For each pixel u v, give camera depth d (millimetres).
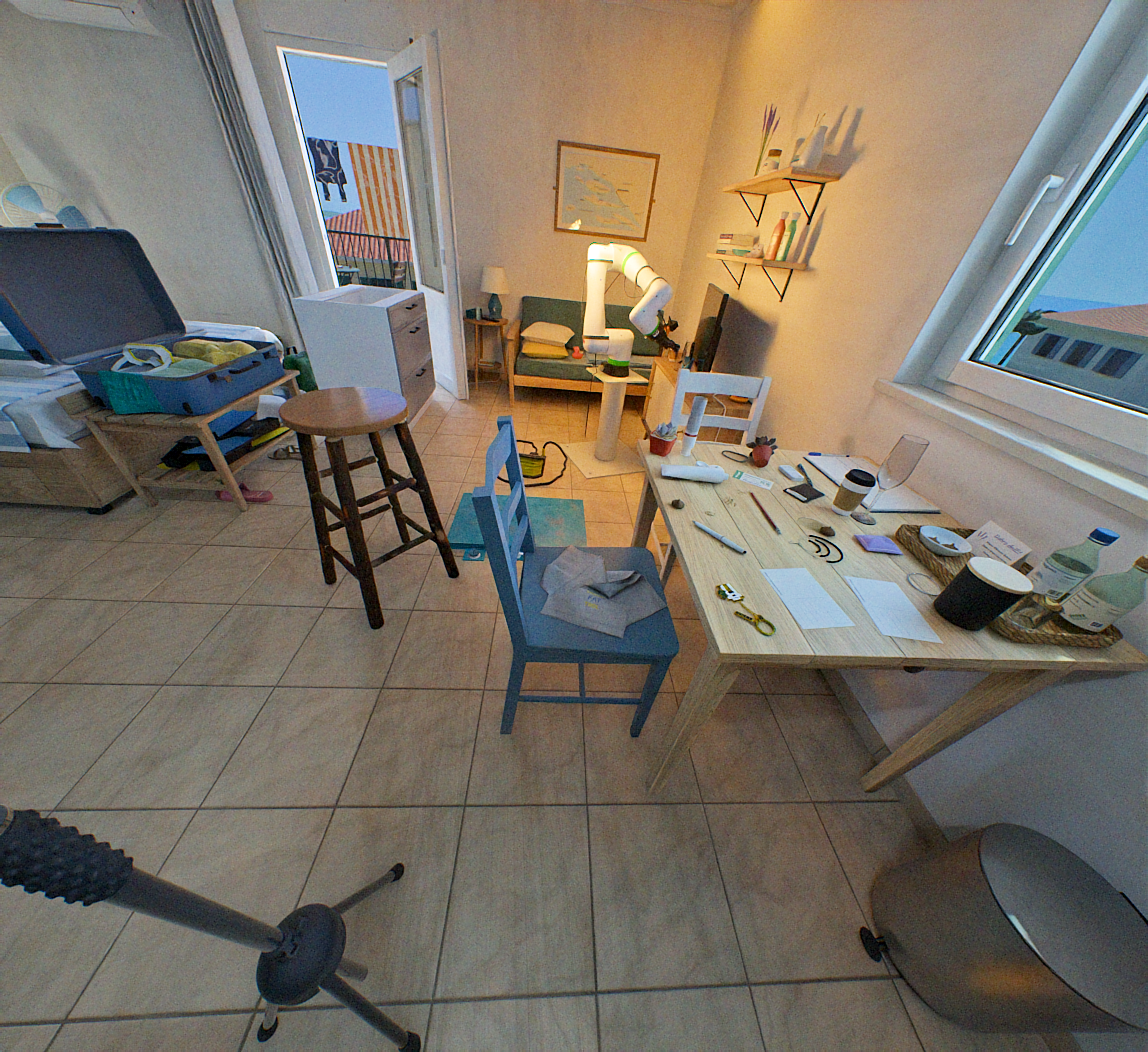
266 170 2839
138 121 2777
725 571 759
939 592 765
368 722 1184
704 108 2844
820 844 1041
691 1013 789
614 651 930
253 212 2989
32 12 2408
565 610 1014
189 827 947
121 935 801
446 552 1593
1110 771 735
